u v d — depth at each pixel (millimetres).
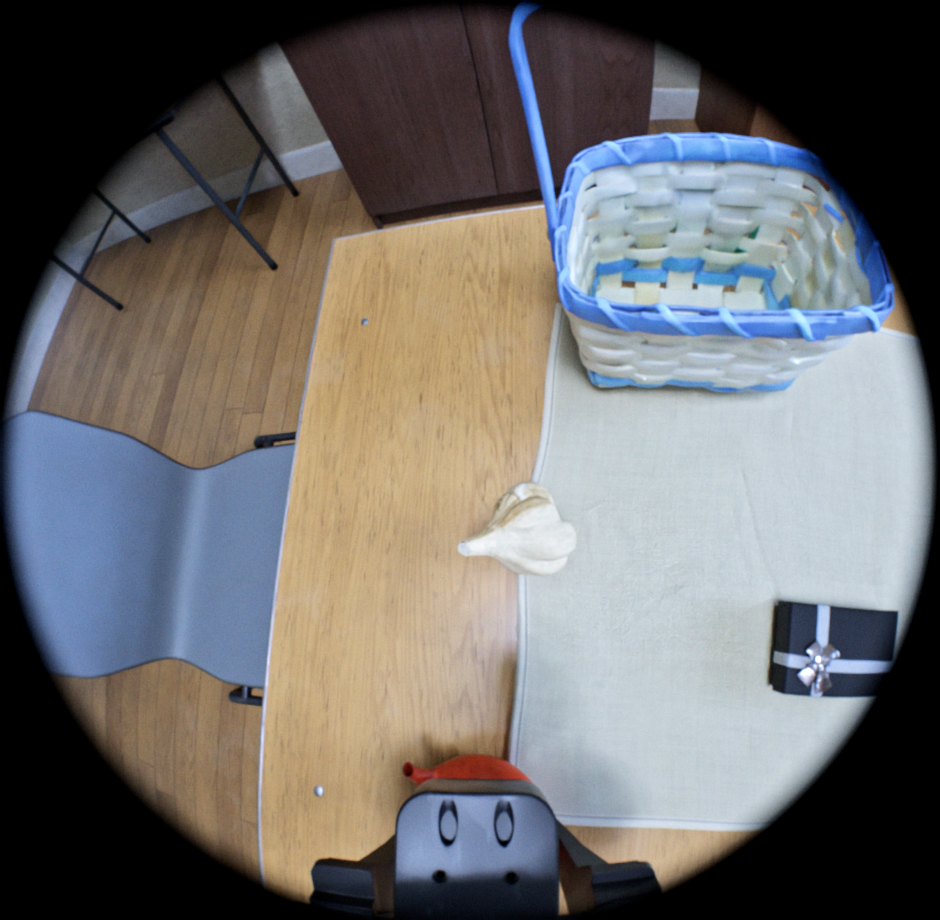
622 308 195
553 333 332
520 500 247
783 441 270
